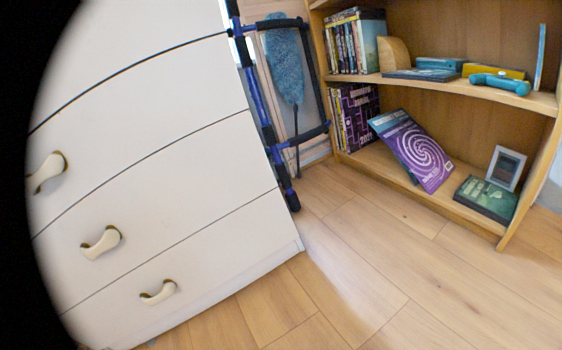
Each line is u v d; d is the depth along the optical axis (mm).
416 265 495
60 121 126
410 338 344
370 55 587
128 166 226
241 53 474
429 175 624
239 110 317
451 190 595
